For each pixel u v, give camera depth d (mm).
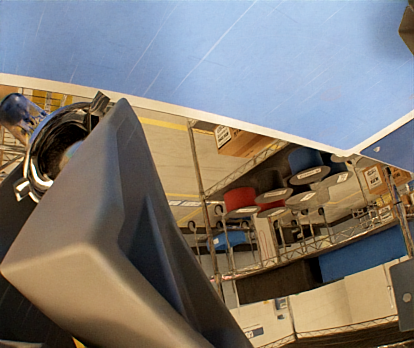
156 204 91
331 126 329
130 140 91
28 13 134
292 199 1434
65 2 137
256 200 1334
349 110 303
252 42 198
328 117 310
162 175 2582
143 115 1780
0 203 91
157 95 233
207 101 252
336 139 363
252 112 279
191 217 3851
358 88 267
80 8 144
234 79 232
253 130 313
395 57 227
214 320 81
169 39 183
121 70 200
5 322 75
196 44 192
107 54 183
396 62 233
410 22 175
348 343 1010
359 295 5437
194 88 234
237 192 1434
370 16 181
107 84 209
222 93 246
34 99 1209
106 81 206
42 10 136
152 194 91
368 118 326
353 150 411
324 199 2923
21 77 180
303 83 250
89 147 64
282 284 1176
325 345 1095
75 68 186
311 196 1456
